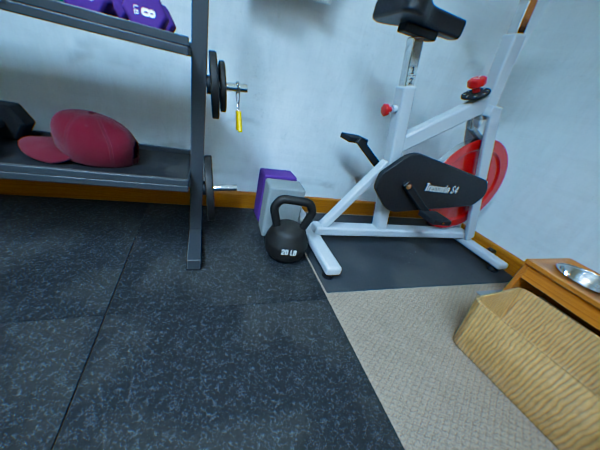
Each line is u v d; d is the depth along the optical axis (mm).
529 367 618
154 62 894
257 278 850
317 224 1066
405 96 853
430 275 1085
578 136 1049
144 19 556
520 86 1244
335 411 549
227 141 1095
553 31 1137
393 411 579
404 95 851
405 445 527
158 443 447
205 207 1186
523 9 826
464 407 622
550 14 1150
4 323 567
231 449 460
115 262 783
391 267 1076
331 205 1404
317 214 1373
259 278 852
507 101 1293
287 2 906
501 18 1138
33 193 992
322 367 628
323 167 1284
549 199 1127
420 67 1153
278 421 511
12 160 639
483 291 1064
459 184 1062
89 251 801
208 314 691
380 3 757
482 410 626
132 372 533
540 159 1161
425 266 1140
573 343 725
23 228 829
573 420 555
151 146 905
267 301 773
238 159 1148
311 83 1065
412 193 987
